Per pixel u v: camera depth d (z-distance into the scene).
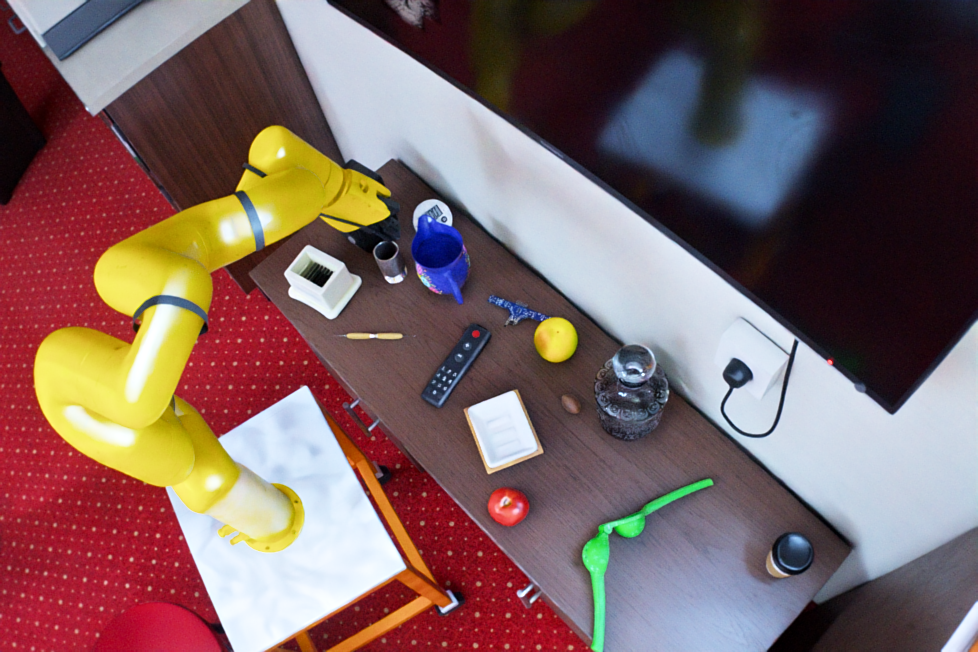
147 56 1.403
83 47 1.469
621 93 0.690
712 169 0.661
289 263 1.538
